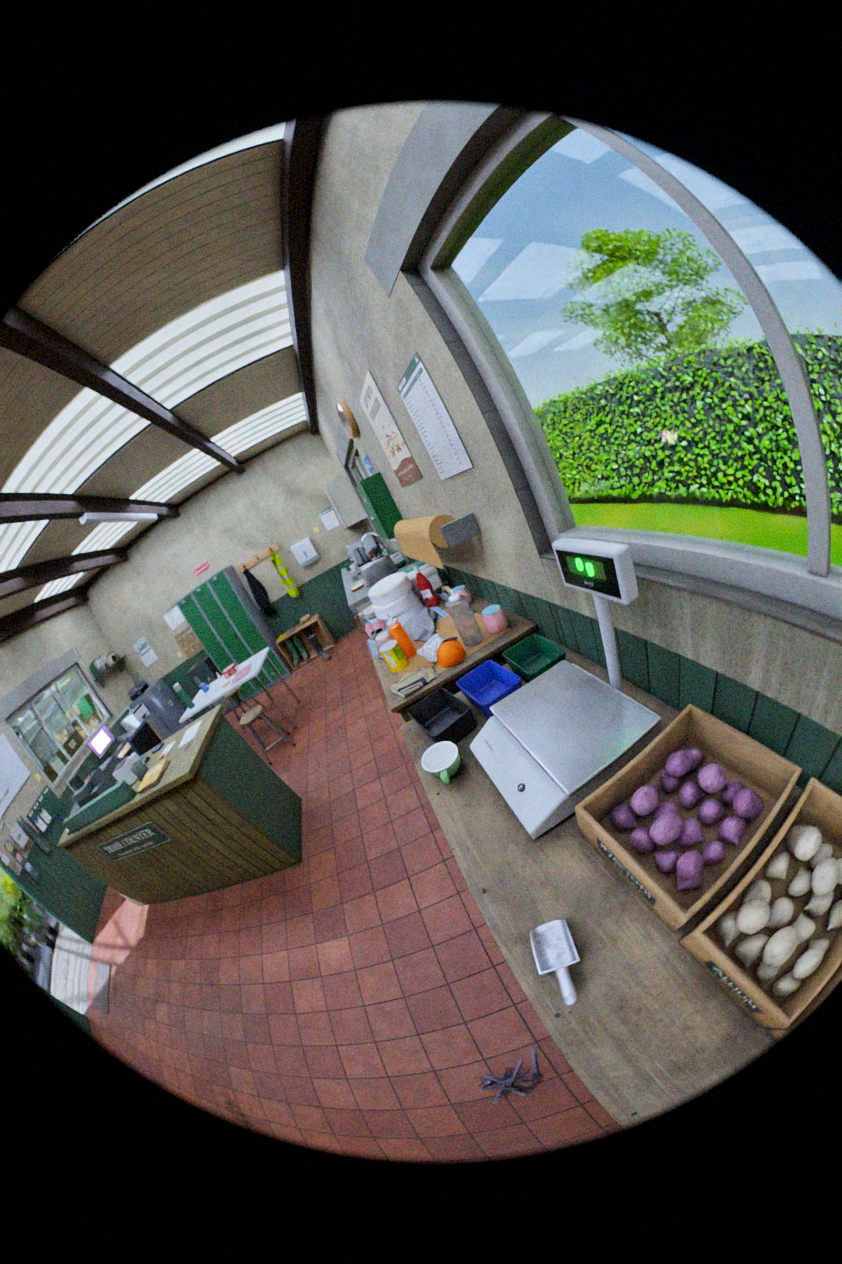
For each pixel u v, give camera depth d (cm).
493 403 71.7
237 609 394.9
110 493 193.8
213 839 133.9
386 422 135.2
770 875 20.3
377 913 116.5
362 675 347.9
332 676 380.0
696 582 45.4
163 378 118.3
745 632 36.8
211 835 132.9
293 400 282.4
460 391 72.7
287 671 441.3
